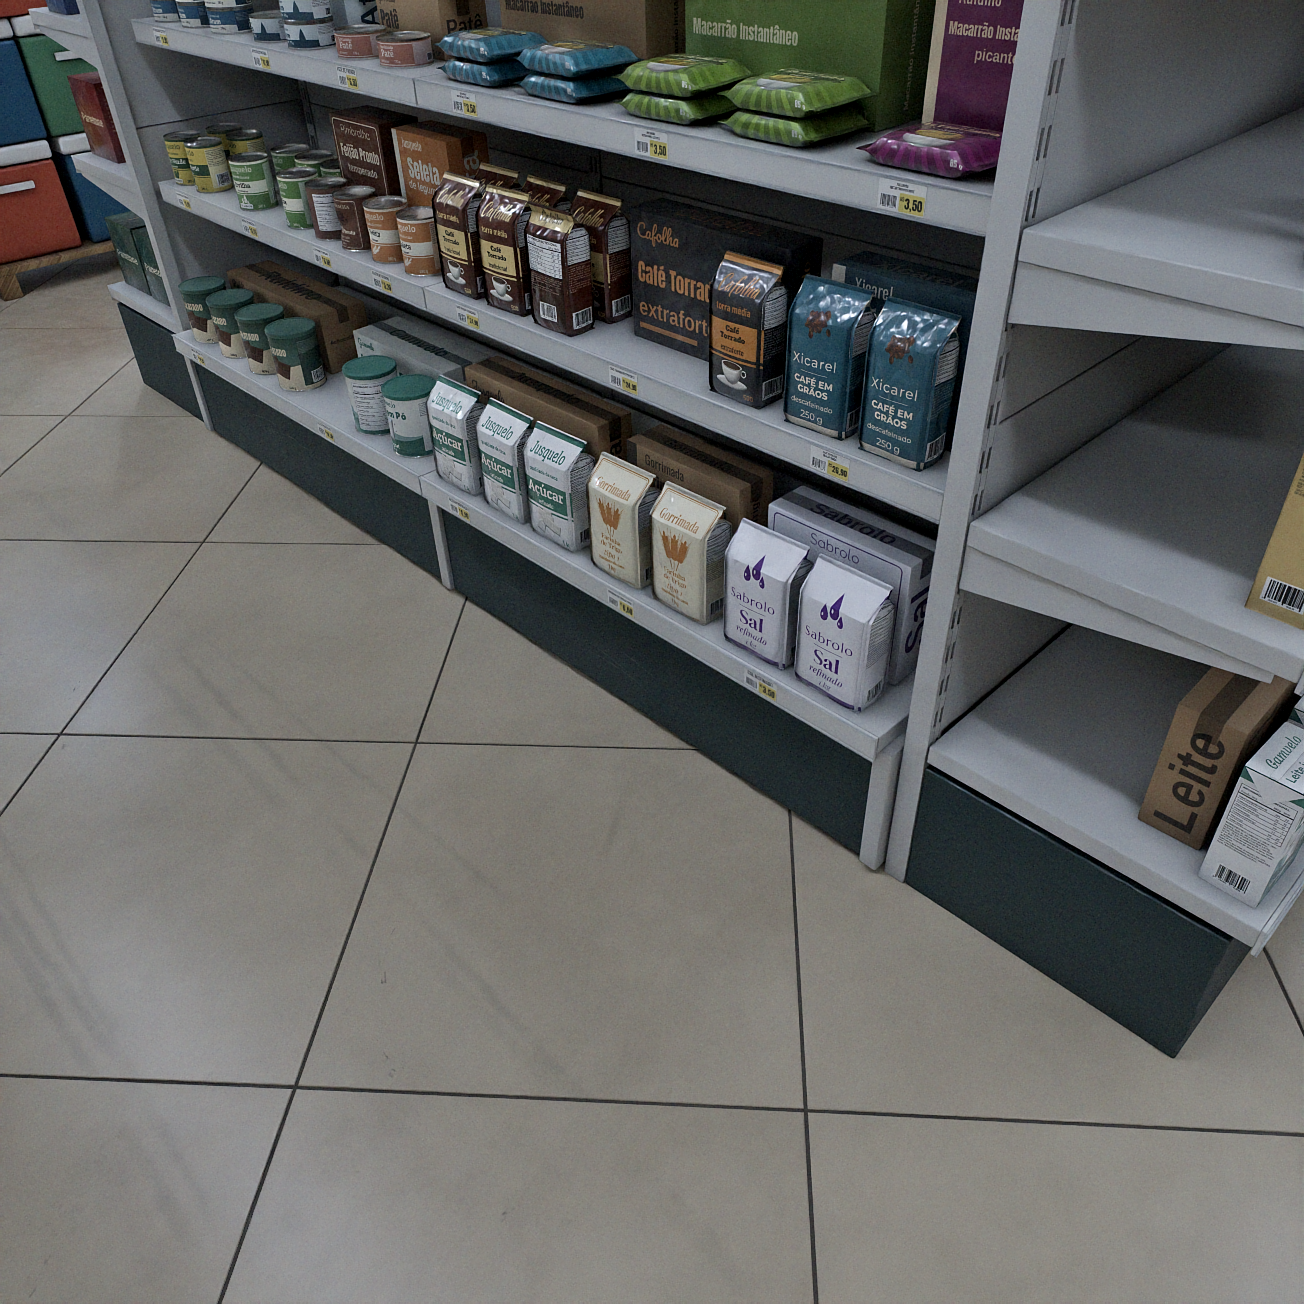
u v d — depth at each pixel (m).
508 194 1.574
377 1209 1.154
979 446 1.077
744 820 1.587
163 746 1.751
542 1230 1.132
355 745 1.740
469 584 2.014
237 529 2.292
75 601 2.091
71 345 3.150
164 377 2.772
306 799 1.646
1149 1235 1.113
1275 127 1.211
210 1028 1.334
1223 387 1.375
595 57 1.393
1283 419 1.299
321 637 1.976
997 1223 1.126
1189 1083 1.243
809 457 1.301
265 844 1.574
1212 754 1.113
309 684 1.868
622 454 1.697
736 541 1.417
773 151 1.189
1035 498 1.166
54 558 2.218
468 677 1.871
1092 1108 1.222
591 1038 1.308
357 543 2.235
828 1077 1.260
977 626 1.280
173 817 1.623
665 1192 1.160
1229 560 1.061
